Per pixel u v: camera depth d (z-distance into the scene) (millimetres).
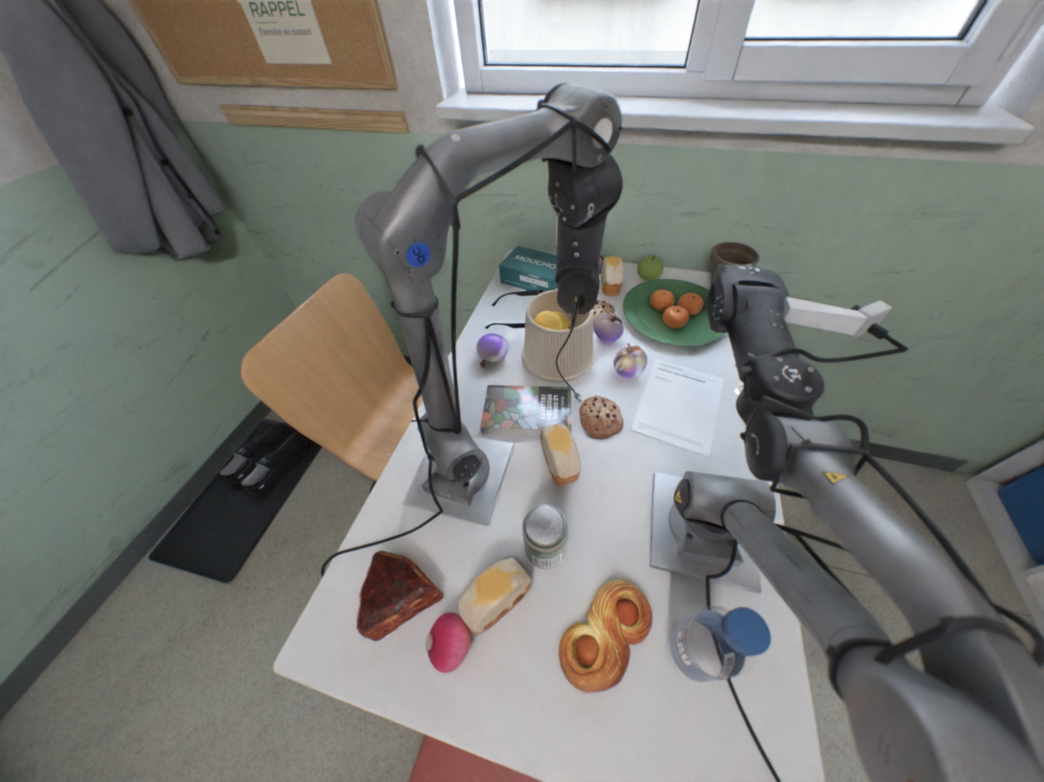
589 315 758
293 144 1175
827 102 831
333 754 997
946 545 262
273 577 1285
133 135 1033
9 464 1001
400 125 1034
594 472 698
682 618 544
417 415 512
